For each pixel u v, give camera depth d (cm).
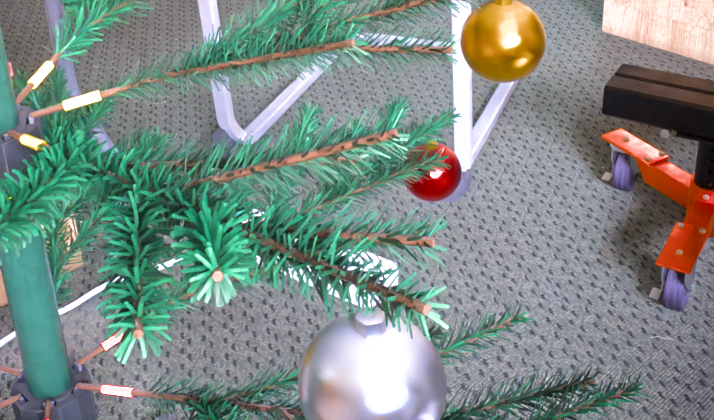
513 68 67.5
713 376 115.3
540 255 137.7
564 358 119.1
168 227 46.0
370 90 186.4
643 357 118.6
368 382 36.9
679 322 124.0
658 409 111.0
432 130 95.9
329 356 38.0
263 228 41.1
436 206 150.0
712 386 113.8
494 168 159.1
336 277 38.9
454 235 142.9
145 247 41.9
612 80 132.8
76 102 64.3
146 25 220.6
